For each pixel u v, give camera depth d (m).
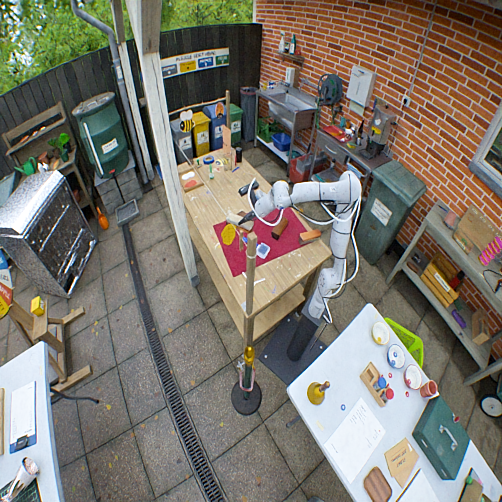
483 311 1.513
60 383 1.473
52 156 2.225
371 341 1.120
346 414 0.914
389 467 0.746
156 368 1.707
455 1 0.948
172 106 3.050
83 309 1.915
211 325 1.957
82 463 1.194
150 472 1.254
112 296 2.065
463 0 0.895
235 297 1.253
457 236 1.455
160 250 2.426
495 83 0.959
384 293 2.164
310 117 2.837
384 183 1.783
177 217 1.542
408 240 2.279
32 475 0.580
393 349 1.081
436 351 1.758
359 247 2.437
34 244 1.475
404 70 1.611
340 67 2.230
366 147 2.143
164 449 1.360
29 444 0.692
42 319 1.319
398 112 1.855
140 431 1.411
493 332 1.490
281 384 1.679
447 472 0.628
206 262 2.006
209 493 1.273
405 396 0.932
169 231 2.594
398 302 2.098
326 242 2.555
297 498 1.200
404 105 1.766
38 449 0.696
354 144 2.158
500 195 1.182
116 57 1.880
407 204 1.660
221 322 1.976
